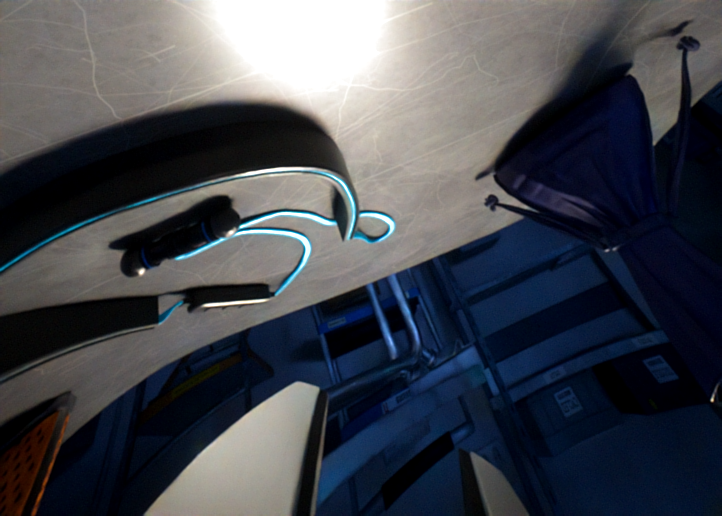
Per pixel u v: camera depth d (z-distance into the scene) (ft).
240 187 0.591
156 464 8.424
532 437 7.845
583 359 7.770
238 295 0.843
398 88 0.556
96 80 0.384
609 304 9.357
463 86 0.607
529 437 7.957
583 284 9.639
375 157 0.663
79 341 0.657
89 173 0.448
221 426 8.504
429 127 0.656
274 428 0.253
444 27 0.501
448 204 0.930
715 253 10.129
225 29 0.394
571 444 7.393
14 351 0.606
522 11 0.532
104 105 0.408
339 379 8.517
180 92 0.430
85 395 0.947
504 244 10.346
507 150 0.831
